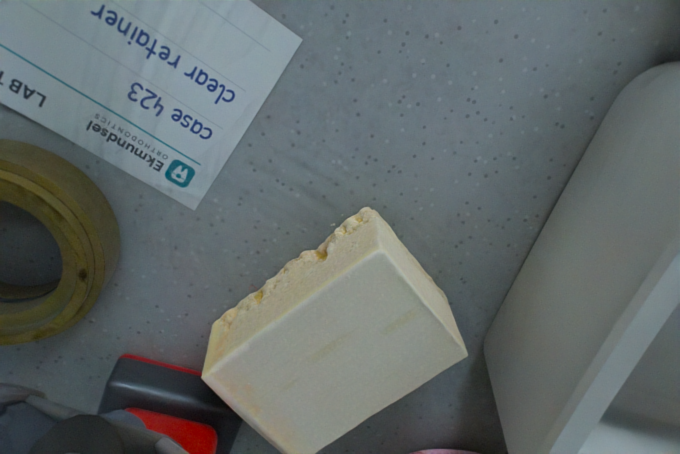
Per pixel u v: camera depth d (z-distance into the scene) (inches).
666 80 7.36
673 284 5.80
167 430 8.98
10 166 7.77
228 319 9.30
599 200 7.66
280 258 9.32
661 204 6.44
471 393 10.53
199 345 9.95
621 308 6.50
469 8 7.88
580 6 7.92
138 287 9.45
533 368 7.90
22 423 2.98
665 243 6.17
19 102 8.18
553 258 8.33
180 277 9.40
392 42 8.01
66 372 10.07
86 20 7.78
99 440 2.64
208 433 9.21
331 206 8.97
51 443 2.72
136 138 8.43
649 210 6.60
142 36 7.88
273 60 8.02
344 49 8.03
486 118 8.48
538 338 8.01
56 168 8.18
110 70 8.04
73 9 7.73
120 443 2.60
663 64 7.99
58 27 7.81
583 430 6.52
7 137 8.42
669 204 6.32
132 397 9.26
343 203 8.96
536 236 9.28
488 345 9.53
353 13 7.85
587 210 7.87
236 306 9.54
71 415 3.04
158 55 7.99
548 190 8.97
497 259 9.43
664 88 7.26
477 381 10.42
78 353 9.93
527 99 8.39
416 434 10.88
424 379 8.38
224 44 7.94
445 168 8.77
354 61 8.10
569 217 8.27
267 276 9.44
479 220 9.14
